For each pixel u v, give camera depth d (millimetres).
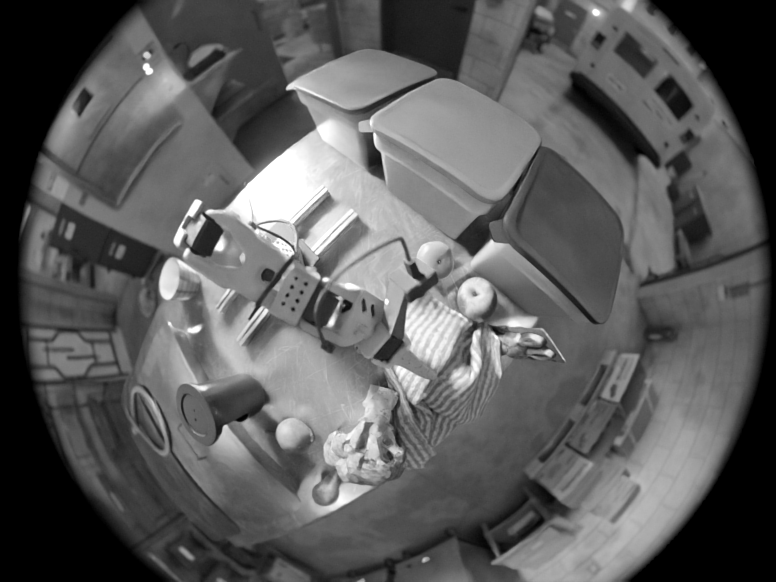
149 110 398
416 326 363
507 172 247
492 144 256
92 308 777
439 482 1055
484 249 345
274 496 254
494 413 1157
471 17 703
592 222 237
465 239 426
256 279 167
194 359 348
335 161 461
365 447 274
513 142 259
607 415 798
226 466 261
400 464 258
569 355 1220
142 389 263
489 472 1061
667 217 1568
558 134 1647
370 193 444
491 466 1072
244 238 158
